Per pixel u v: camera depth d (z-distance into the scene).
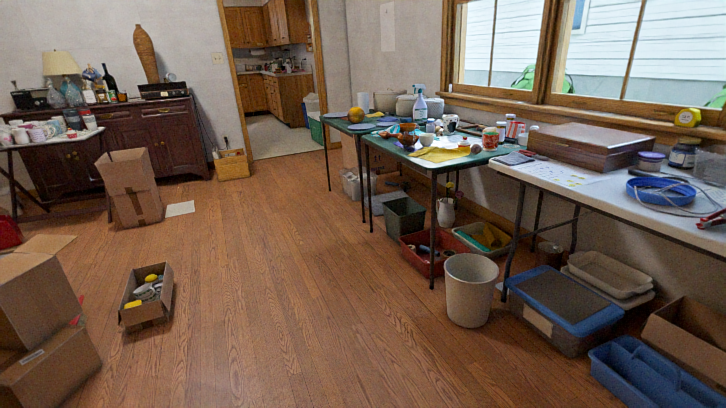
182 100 3.533
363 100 3.047
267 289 2.036
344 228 2.674
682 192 1.153
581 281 1.719
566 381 1.387
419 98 2.560
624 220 1.130
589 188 1.248
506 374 1.431
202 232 2.745
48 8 3.237
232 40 7.295
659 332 1.401
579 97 1.832
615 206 1.114
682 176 1.284
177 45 3.721
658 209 1.073
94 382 1.508
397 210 2.553
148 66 3.416
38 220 2.916
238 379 1.481
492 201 2.568
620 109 1.661
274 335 1.701
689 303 1.494
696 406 1.156
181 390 1.448
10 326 1.333
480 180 2.642
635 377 1.336
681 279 1.548
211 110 4.065
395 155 1.929
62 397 1.427
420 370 1.472
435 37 2.777
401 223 2.295
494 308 1.787
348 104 4.687
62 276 1.502
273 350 1.615
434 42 2.802
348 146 3.732
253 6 7.246
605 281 1.700
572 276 1.759
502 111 2.279
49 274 1.451
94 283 2.189
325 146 3.210
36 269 1.404
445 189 3.076
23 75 3.330
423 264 2.016
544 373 1.426
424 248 2.271
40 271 1.418
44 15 3.243
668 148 1.489
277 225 2.784
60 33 3.329
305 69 6.408
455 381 1.415
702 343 1.284
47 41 3.313
